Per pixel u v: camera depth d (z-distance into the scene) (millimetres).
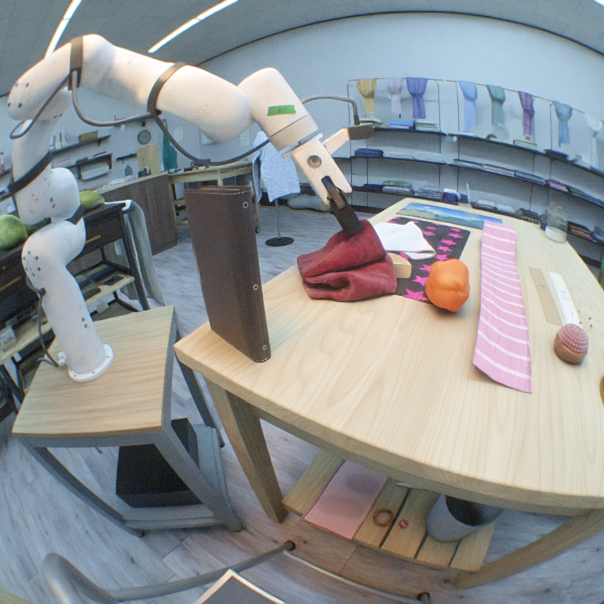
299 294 492
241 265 286
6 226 720
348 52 2926
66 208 418
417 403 278
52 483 685
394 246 654
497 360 305
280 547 590
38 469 715
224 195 256
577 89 1457
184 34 2592
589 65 1074
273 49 3383
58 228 390
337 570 574
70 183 398
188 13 1979
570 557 299
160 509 623
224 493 714
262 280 2258
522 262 585
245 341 343
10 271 709
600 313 365
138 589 182
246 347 348
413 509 606
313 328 406
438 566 443
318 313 439
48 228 369
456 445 224
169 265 2690
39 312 373
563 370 273
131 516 577
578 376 255
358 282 448
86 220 986
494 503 257
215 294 352
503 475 182
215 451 851
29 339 837
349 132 399
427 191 3196
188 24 2244
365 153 3320
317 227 3439
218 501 576
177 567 545
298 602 475
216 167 2574
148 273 1472
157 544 607
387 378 314
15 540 313
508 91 2132
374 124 3122
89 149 3250
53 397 414
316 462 783
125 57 251
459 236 742
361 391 301
